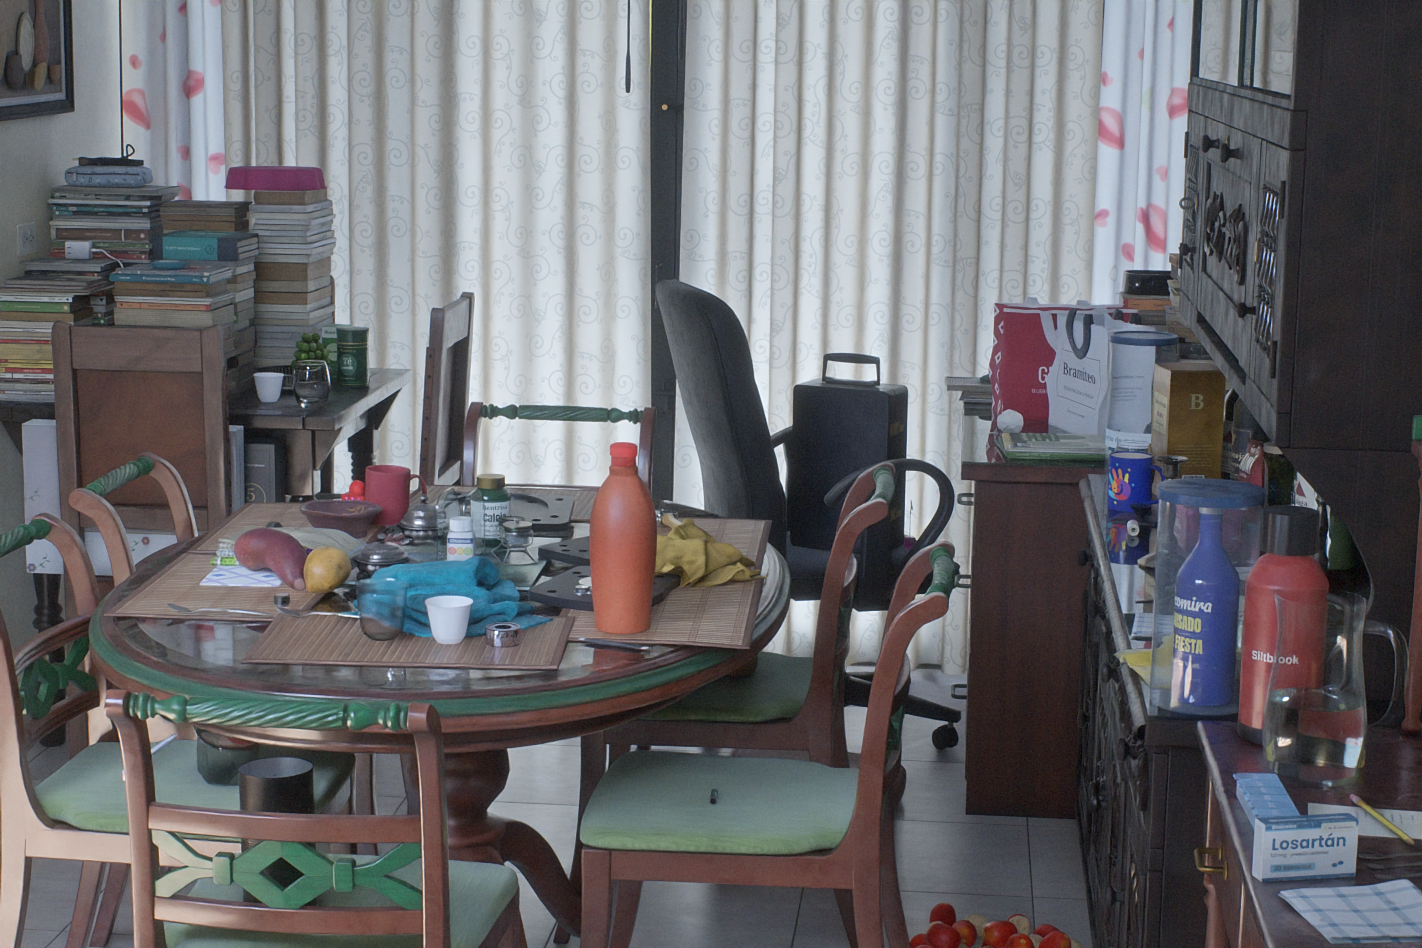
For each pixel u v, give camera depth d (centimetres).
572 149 638.9
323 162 648.2
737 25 626.3
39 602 574.2
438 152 640.4
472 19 642.6
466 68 644.9
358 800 445.2
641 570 375.0
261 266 602.6
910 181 629.2
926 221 631.9
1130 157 623.3
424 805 316.9
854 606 565.1
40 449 548.4
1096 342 554.1
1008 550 530.3
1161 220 626.9
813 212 642.8
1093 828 462.0
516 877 363.4
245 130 647.2
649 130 637.2
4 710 384.9
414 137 640.4
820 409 580.9
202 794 392.5
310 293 604.2
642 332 648.8
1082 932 471.9
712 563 414.1
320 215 608.1
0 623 383.5
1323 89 326.6
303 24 636.5
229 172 605.2
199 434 541.8
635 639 373.8
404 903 321.0
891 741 383.9
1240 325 381.6
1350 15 324.7
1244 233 379.9
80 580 420.2
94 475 546.3
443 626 367.8
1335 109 326.9
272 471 552.7
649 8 632.0
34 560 552.9
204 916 322.8
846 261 634.3
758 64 637.3
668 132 648.0
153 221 598.9
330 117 650.4
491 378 650.0
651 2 643.4
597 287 641.6
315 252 602.6
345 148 652.1
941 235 640.7
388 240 653.6
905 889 493.9
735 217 634.2
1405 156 327.0
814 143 639.8
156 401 541.0
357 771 444.2
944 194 638.9
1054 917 479.7
